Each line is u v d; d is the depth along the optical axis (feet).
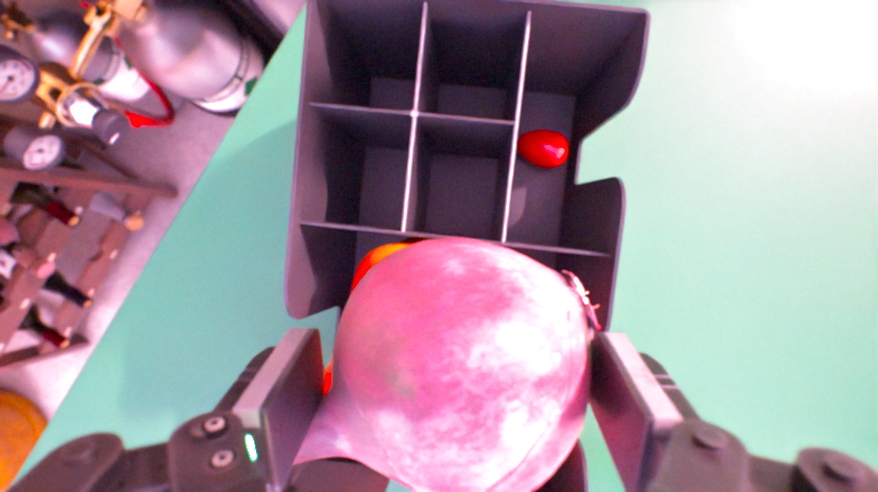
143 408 1.076
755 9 0.962
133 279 4.166
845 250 0.984
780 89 0.970
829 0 0.955
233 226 1.040
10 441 3.952
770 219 0.987
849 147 0.971
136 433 1.081
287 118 1.019
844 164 0.973
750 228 0.990
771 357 1.005
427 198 0.994
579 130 0.924
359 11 0.722
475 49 0.810
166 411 1.074
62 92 1.619
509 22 0.706
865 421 1.005
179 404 1.072
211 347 1.060
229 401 0.330
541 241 1.000
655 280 1.006
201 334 1.059
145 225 4.130
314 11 0.675
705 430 0.272
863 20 0.954
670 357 1.015
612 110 0.742
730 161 0.983
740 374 1.010
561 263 0.955
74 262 4.180
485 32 0.745
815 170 0.977
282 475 0.331
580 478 0.711
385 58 0.890
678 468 0.251
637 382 0.330
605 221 0.720
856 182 0.975
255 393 0.317
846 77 0.963
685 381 1.017
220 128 4.046
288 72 1.013
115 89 3.368
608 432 0.369
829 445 1.011
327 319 1.043
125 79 3.353
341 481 0.813
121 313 1.064
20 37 2.882
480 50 0.812
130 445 1.083
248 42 2.227
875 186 0.973
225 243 1.043
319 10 0.692
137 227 3.628
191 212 1.042
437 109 0.993
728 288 1.000
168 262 1.052
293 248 0.694
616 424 0.351
